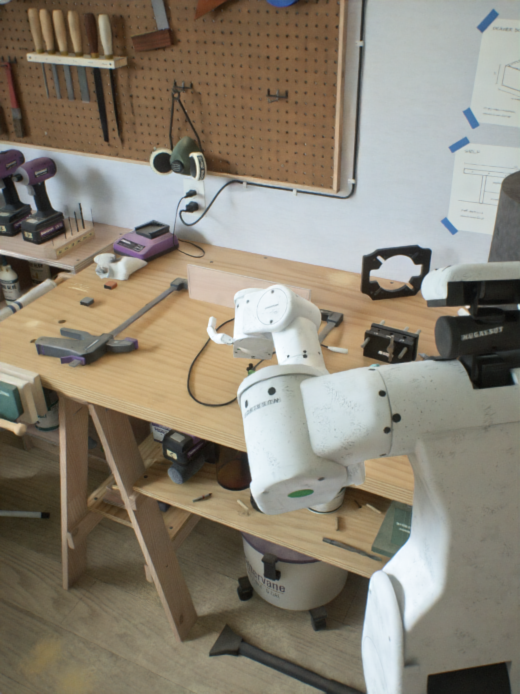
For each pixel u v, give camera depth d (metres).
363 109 1.674
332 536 1.527
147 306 1.730
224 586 2.061
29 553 2.180
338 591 1.944
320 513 1.580
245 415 0.783
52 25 1.925
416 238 1.778
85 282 1.883
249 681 1.806
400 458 1.261
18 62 2.043
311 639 1.907
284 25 1.634
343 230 1.861
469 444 0.743
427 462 0.745
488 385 0.755
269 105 1.752
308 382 0.766
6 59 2.057
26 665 1.856
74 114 2.045
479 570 0.828
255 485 0.741
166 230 2.029
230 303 1.743
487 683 0.917
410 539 0.913
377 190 1.761
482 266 0.696
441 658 0.886
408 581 0.882
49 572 2.116
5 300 2.279
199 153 1.864
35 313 1.742
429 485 0.767
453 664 0.895
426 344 1.587
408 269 1.832
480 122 1.568
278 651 1.878
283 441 0.735
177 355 1.566
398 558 0.918
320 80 1.661
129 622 1.963
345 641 1.900
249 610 1.989
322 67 1.643
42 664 1.857
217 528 2.255
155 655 1.874
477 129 1.578
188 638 1.916
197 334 1.642
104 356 1.568
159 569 1.794
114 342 1.568
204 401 1.418
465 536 0.800
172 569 1.845
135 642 1.909
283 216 1.924
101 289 1.846
